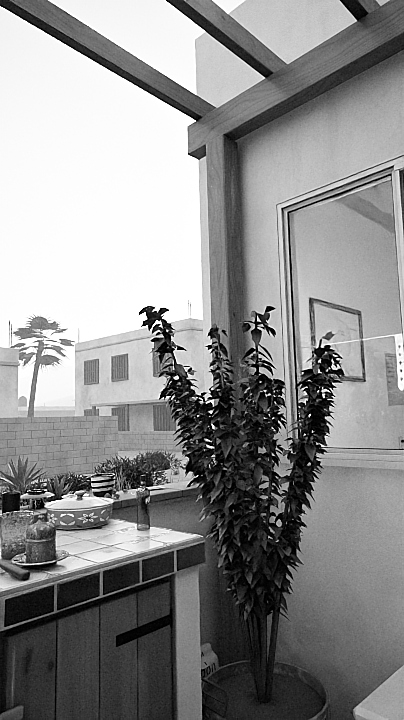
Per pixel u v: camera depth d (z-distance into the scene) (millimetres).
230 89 2475
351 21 2033
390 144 1882
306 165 2135
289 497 1551
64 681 1078
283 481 1541
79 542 1355
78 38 1945
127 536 1405
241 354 2229
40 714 1035
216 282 2256
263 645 1572
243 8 2449
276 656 2083
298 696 1617
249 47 2026
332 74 1931
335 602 1916
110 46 2055
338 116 2044
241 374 2215
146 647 1235
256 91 2185
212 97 2559
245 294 2322
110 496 1871
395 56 1894
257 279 2278
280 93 2093
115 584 1164
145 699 1219
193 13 1816
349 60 1879
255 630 1575
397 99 1876
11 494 1613
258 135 2330
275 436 2154
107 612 1167
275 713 1528
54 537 1155
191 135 2458
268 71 2122
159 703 1247
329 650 1922
